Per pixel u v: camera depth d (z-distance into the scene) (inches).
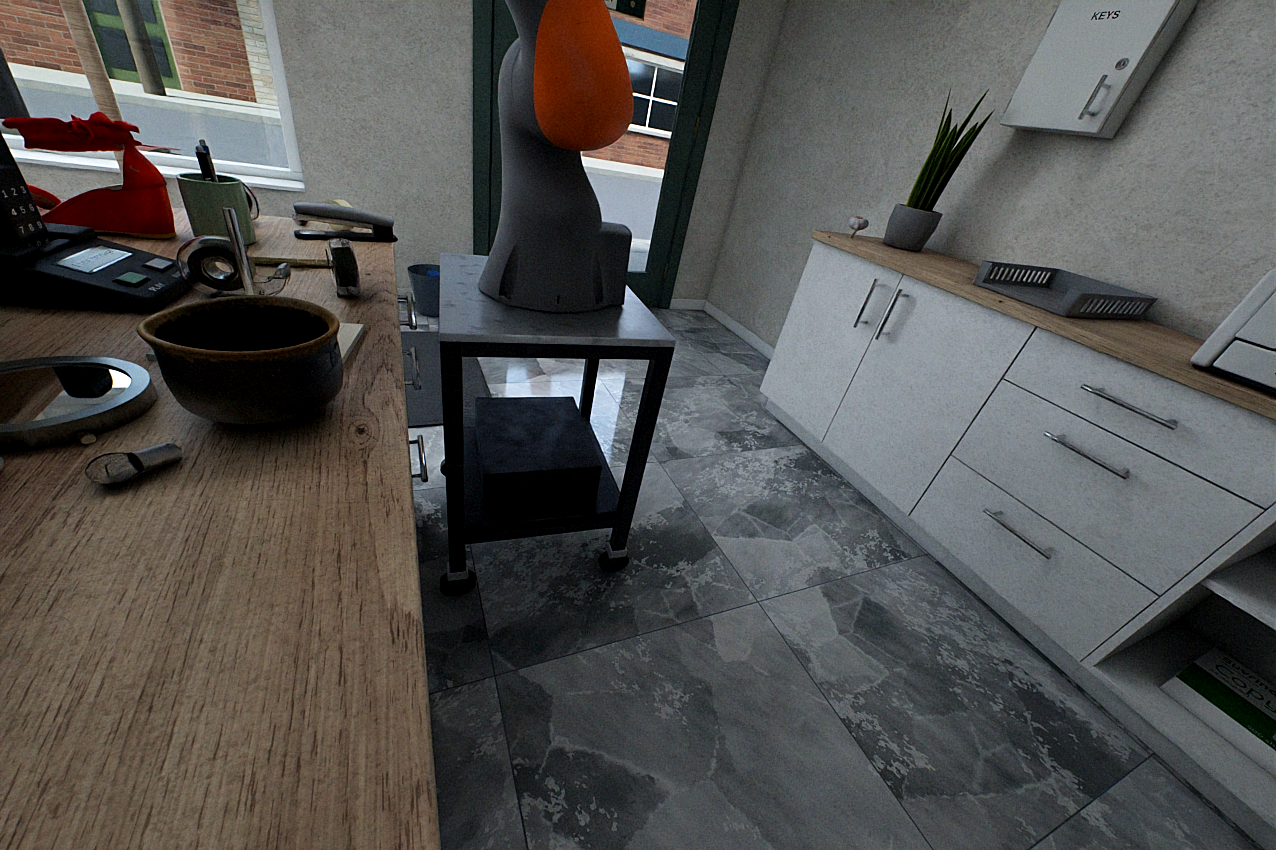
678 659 41.72
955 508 53.34
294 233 32.71
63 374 15.57
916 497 57.40
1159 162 49.69
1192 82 47.24
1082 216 55.59
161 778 8.13
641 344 33.97
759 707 39.40
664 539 53.55
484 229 94.74
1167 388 37.71
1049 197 58.23
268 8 71.50
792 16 91.89
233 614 10.65
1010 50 60.64
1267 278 33.09
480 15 76.67
